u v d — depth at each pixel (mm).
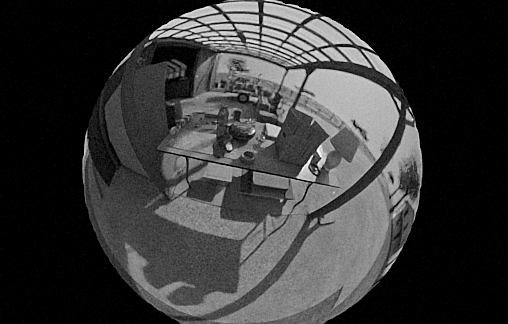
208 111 2745
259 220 1221
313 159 1025
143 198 866
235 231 1067
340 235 1207
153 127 654
